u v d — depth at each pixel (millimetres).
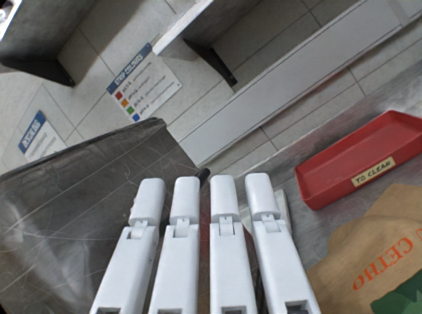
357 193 375
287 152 581
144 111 646
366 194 357
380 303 193
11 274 91
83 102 691
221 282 75
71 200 116
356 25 437
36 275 88
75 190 121
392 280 195
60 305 90
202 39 467
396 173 346
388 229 210
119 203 141
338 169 476
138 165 175
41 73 588
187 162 237
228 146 597
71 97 695
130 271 79
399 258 196
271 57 530
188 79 592
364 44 446
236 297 70
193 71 582
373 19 424
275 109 535
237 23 521
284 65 499
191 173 232
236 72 560
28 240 90
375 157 417
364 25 433
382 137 457
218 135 590
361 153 464
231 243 90
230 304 68
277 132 586
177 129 648
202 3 344
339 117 524
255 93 534
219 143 596
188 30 381
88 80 660
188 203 111
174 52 429
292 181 584
